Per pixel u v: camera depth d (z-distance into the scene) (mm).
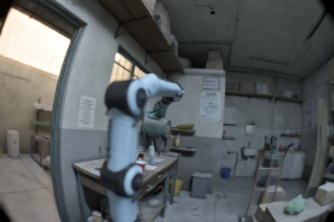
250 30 2109
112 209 396
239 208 1891
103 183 395
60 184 899
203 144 2766
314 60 2015
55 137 909
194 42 2950
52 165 883
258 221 955
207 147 2737
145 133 2142
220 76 2805
